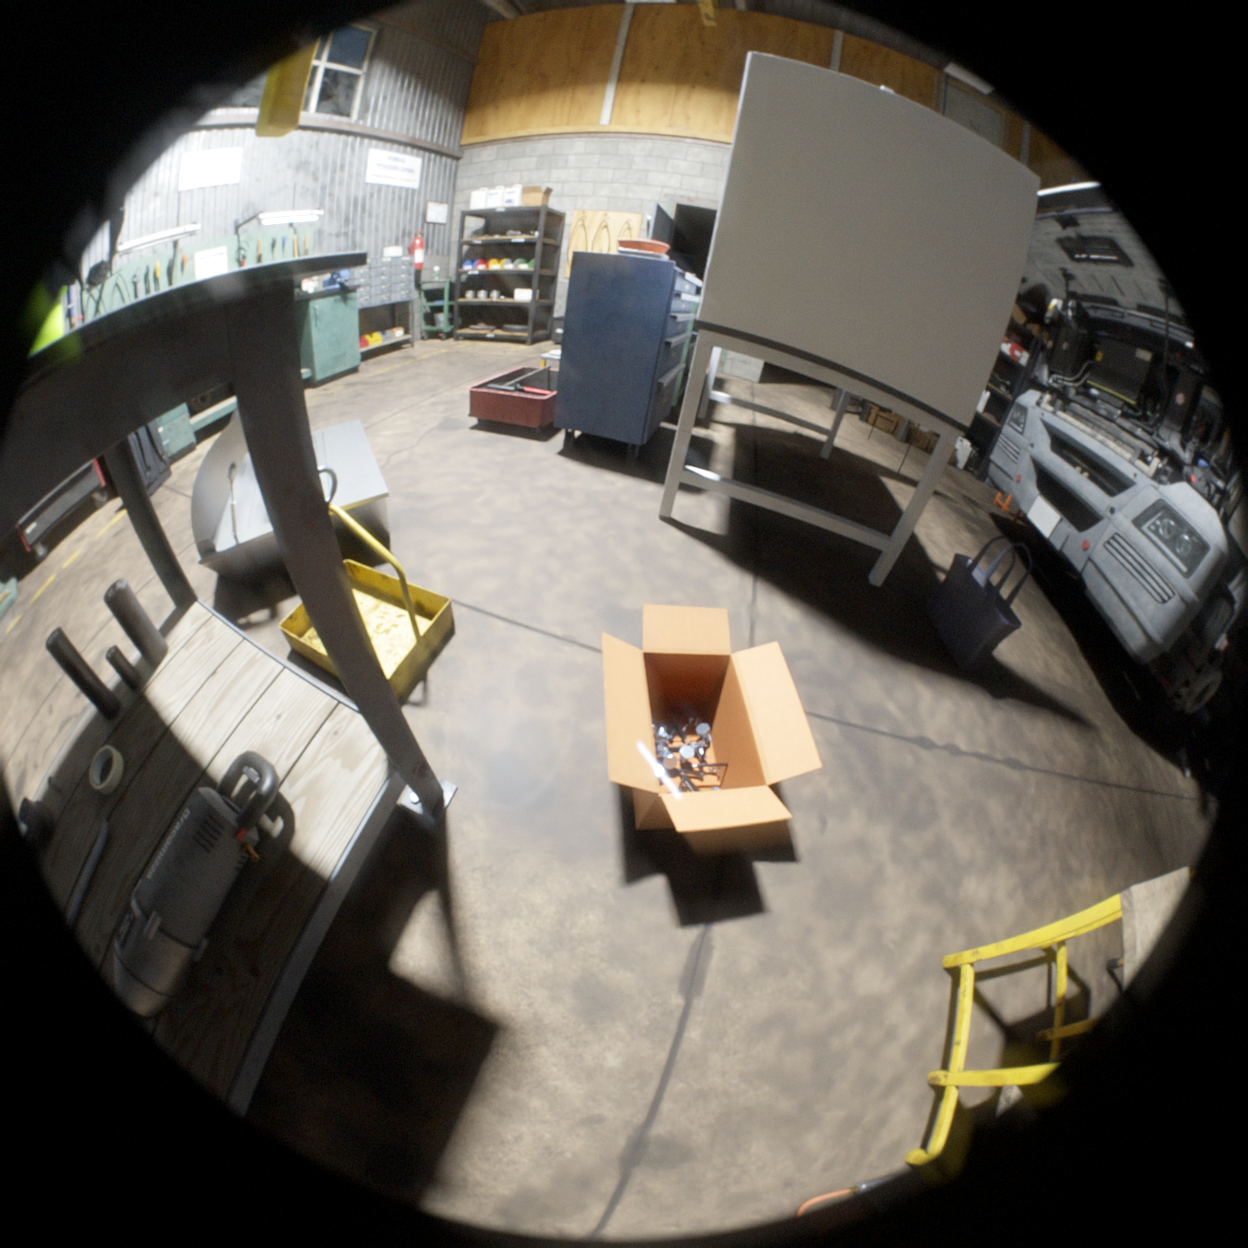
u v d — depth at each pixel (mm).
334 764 513
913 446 4052
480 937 540
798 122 531
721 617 873
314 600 317
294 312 185
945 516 2405
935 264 686
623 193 3159
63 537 918
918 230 638
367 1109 223
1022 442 1968
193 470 1541
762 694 757
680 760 861
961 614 1204
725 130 2330
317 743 529
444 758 789
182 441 1587
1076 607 1961
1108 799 743
